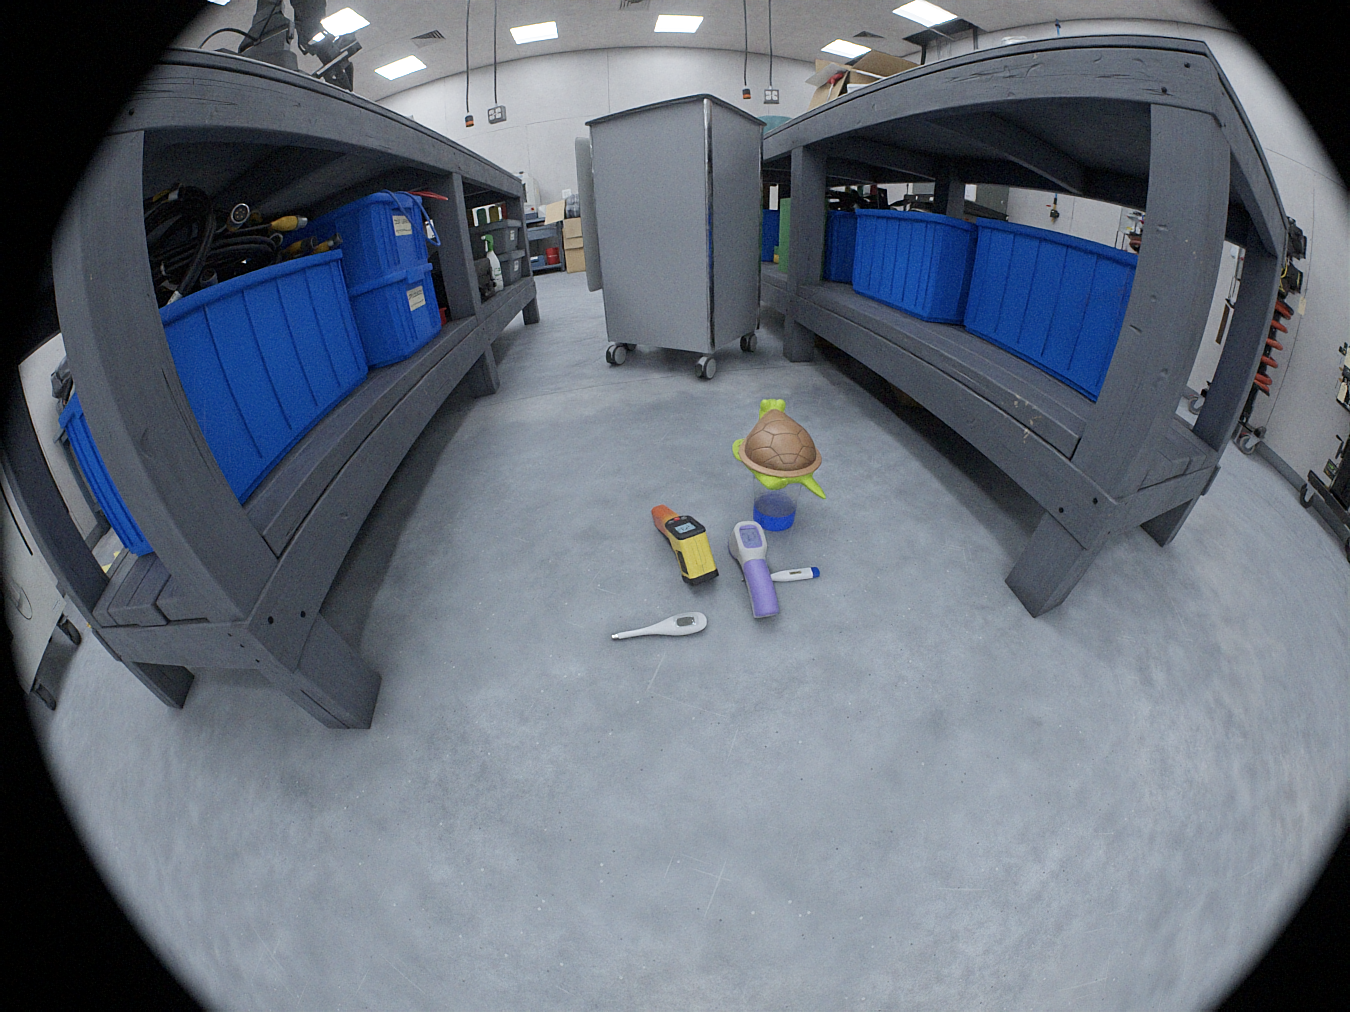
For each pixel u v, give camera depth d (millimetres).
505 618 568
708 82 4021
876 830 336
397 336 704
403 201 610
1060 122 396
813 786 384
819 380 1291
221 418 282
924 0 1649
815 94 1031
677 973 226
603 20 2572
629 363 1446
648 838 342
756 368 1375
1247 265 235
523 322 2235
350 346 600
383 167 702
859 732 431
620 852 328
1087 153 473
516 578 633
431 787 356
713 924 269
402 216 639
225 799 225
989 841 298
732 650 532
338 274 525
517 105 3640
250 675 407
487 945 223
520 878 292
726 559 667
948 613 560
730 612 583
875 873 298
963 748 395
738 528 613
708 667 512
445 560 662
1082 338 530
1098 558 622
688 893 296
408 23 1406
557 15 2253
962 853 295
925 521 731
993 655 493
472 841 315
